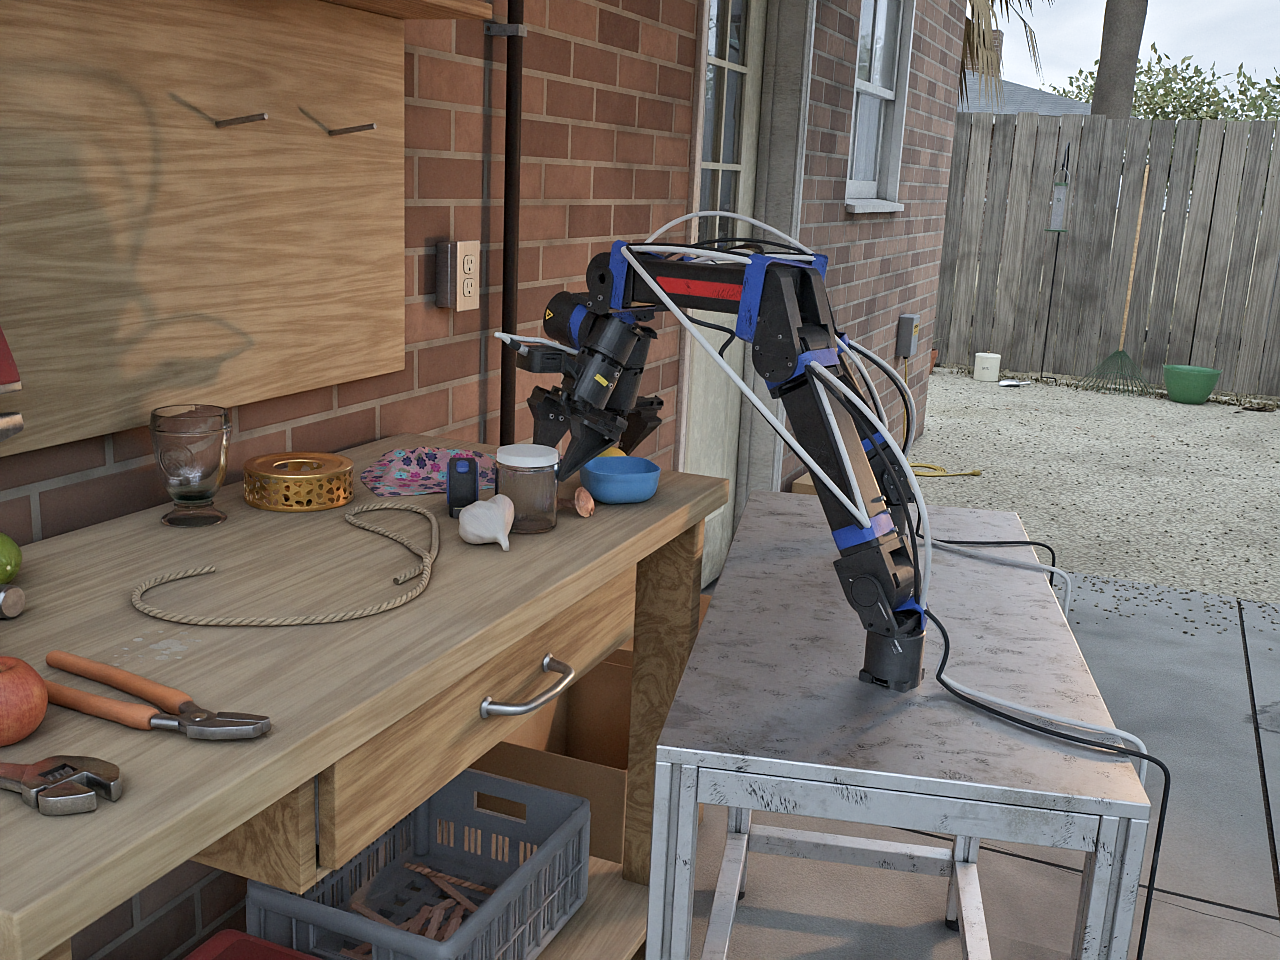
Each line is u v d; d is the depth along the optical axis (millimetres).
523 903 1632
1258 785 2793
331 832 988
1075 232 8487
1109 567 4382
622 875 1915
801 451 1217
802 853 2204
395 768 1056
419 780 1096
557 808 1814
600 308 1442
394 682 1018
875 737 1182
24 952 694
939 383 8335
